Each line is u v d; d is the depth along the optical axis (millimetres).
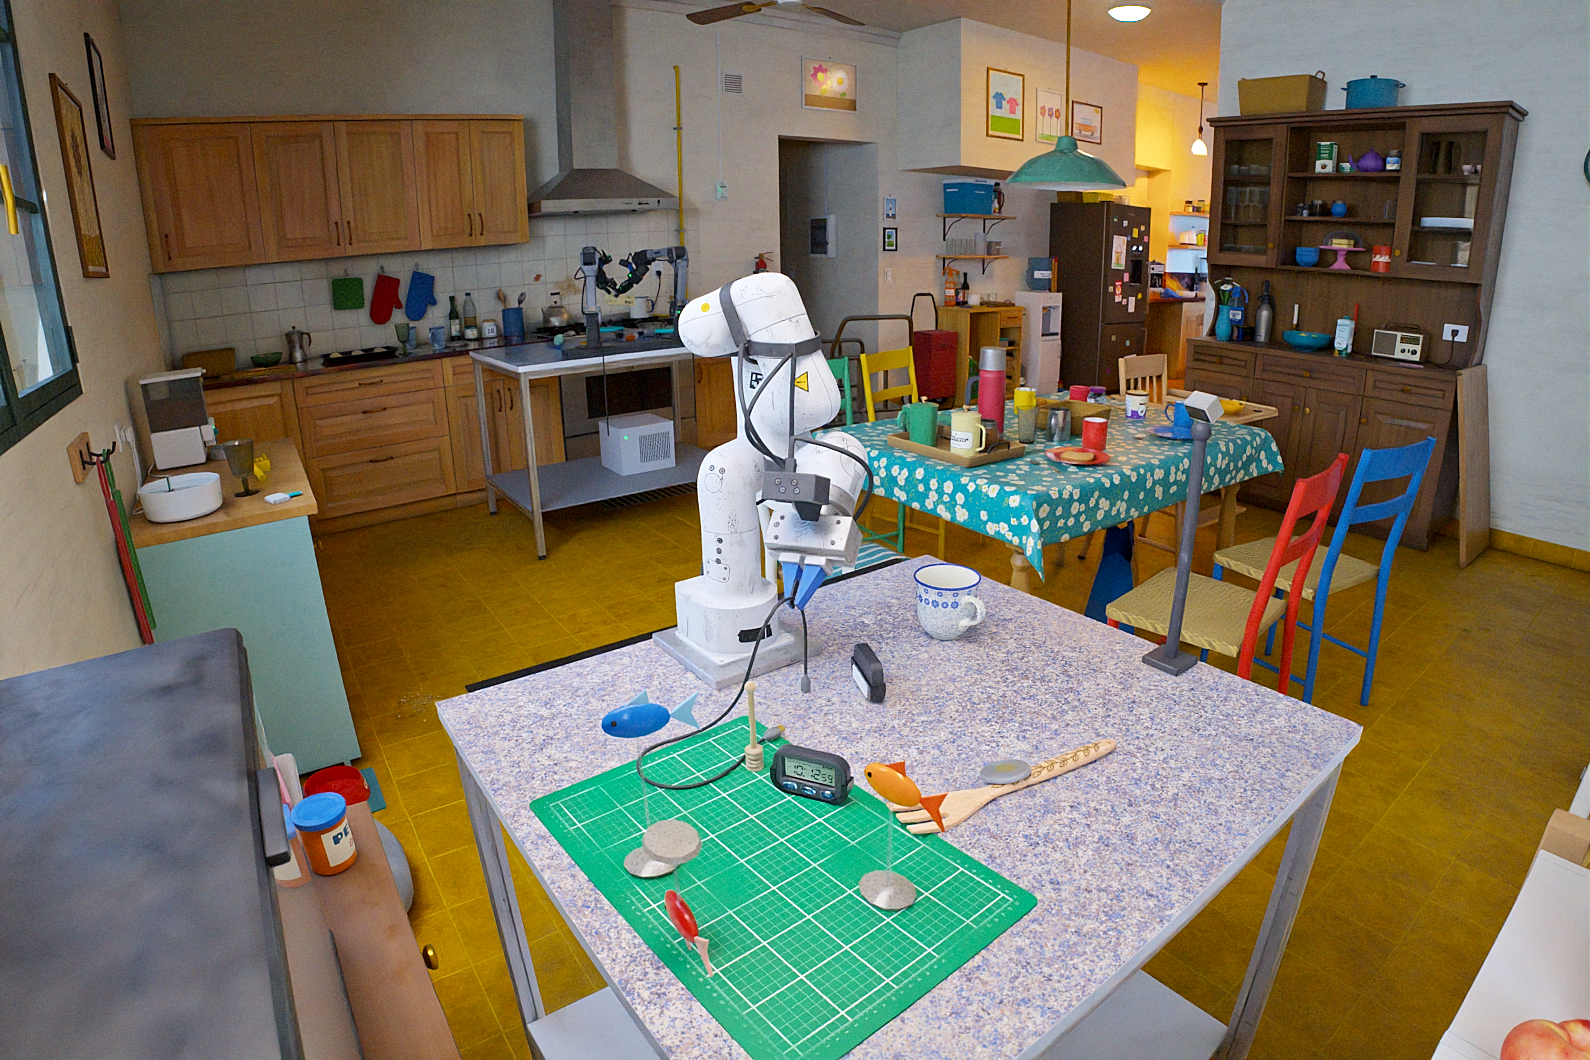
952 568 1282
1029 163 2545
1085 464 2410
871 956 672
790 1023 606
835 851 804
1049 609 1340
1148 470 2419
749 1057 578
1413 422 3697
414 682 2773
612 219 5371
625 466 4399
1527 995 638
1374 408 3836
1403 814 1968
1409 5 3593
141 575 1762
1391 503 2192
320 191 4025
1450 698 2493
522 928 1189
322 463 4146
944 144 6154
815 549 1007
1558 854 826
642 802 880
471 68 4581
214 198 3727
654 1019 611
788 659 1178
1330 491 1897
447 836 2013
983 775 906
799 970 658
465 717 1042
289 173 3905
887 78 6339
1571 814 840
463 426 4571
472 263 4915
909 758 959
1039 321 7570
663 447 4502
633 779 920
